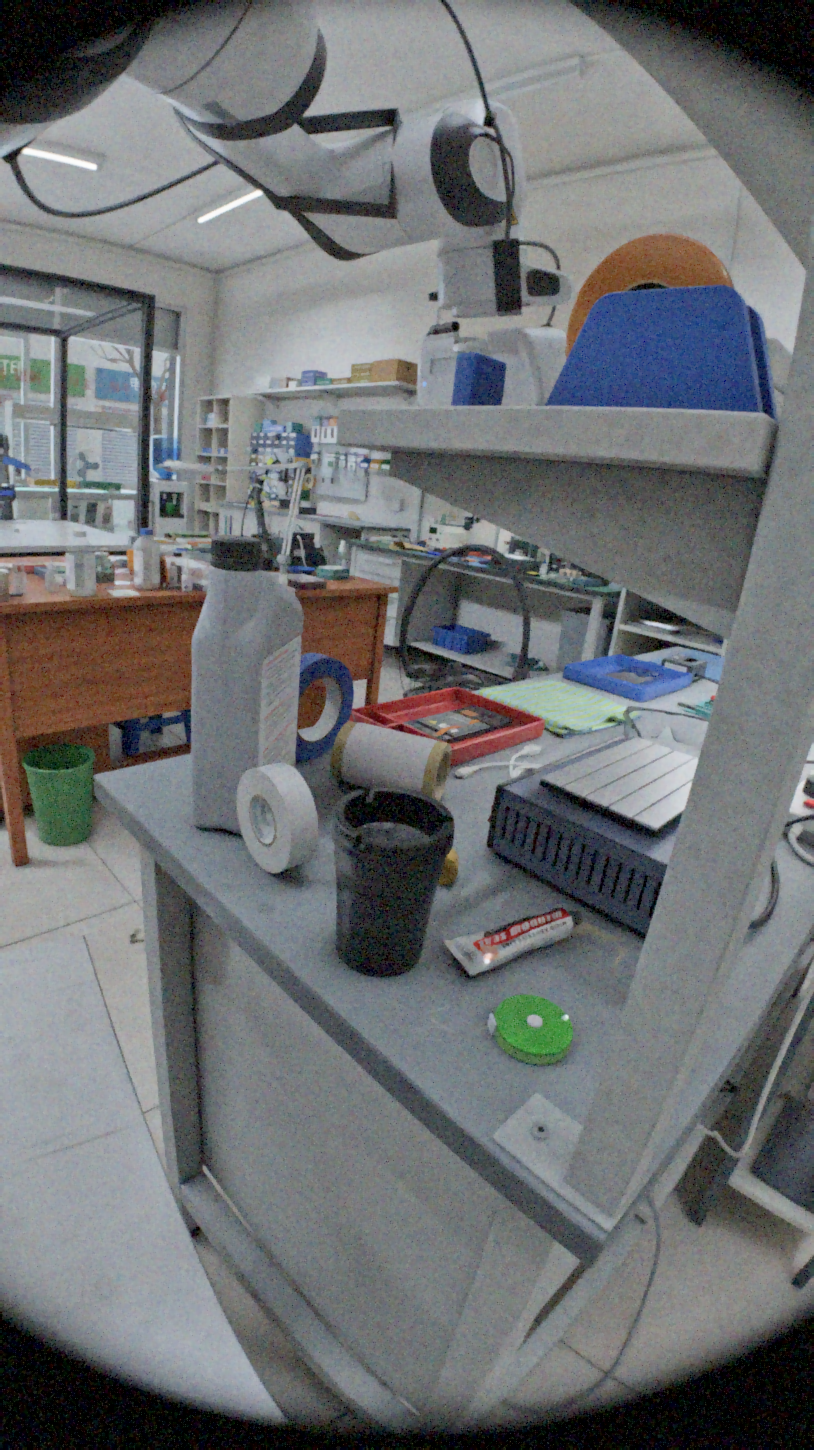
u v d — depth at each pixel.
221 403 5.536
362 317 4.544
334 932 0.465
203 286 5.713
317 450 5.088
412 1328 0.535
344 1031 0.388
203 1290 0.328
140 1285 0.324
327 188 0.499
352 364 4.424
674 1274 0.879
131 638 1.773
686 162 2.815
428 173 0.454
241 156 0.414
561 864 0.534
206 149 0.411
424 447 0.280
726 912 0.221
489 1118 0.330
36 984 0.538
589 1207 0.281
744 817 0.212
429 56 2.345
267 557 2.476
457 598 4.331
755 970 0.465
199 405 5.685
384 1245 0.539
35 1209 0.355
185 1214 0.849
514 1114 0.331
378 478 4.686
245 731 0.539
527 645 2.397
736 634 0.206
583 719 0.991
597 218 3.201
